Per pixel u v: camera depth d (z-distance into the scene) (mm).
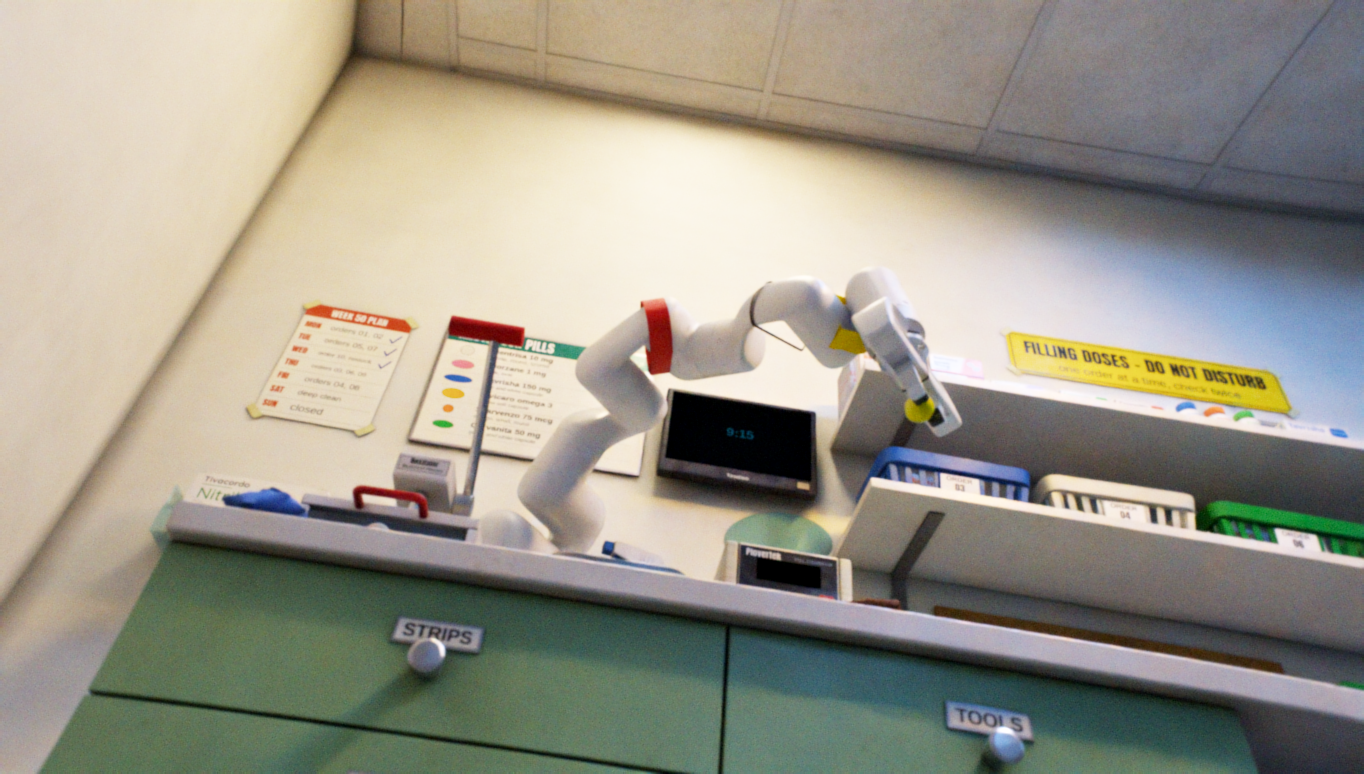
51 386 1388
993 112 2493
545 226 2203
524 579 908
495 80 2560
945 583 1712
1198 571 1600
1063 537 1568
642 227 2247
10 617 1460
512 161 2343
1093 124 2492
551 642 891
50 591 1492
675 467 1740
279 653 852
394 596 901
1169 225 2528
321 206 2143
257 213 2101
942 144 2576
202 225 1797
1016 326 2190
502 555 921
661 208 2303
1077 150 2549
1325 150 2497
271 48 1884
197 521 904
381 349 1890
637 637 906
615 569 927
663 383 1935
